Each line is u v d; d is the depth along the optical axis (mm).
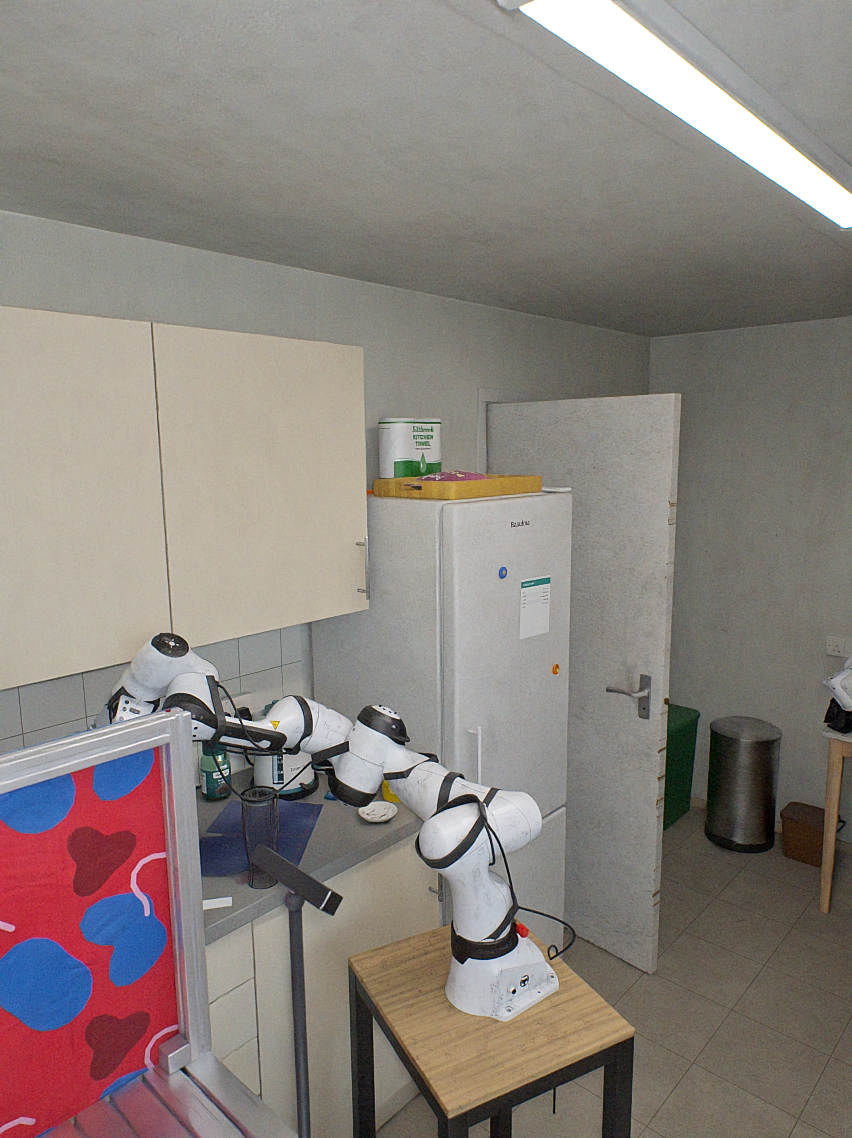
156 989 1321
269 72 1082
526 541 2199
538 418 2817
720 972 2772
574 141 1343
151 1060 1328
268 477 1878
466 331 2855
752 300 2888
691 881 3347
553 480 2801
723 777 3579
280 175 1495
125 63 1052
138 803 1260
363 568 2140
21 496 1469
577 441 2706
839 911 3122
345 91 1143
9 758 1094
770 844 3597
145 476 1647
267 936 1698
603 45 893
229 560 1821
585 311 3088
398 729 1662
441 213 1753
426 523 2031
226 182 1531
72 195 1599
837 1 923
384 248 2060
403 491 2153
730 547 3748
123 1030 1284
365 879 1909
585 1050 1382
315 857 1812
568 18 835
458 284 2537
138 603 1665
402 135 1308
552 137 1324
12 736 1816
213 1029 1617
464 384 2877
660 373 3869
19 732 1826
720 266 2319
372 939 1950
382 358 2561
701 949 2898
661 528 2509
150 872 1289
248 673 2290
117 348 1574
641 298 2822
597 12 827
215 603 1805
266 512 1884
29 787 1133
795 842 3486
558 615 2363
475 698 2100
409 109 1207
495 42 1008
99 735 1170
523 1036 1414
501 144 1353
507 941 1475
